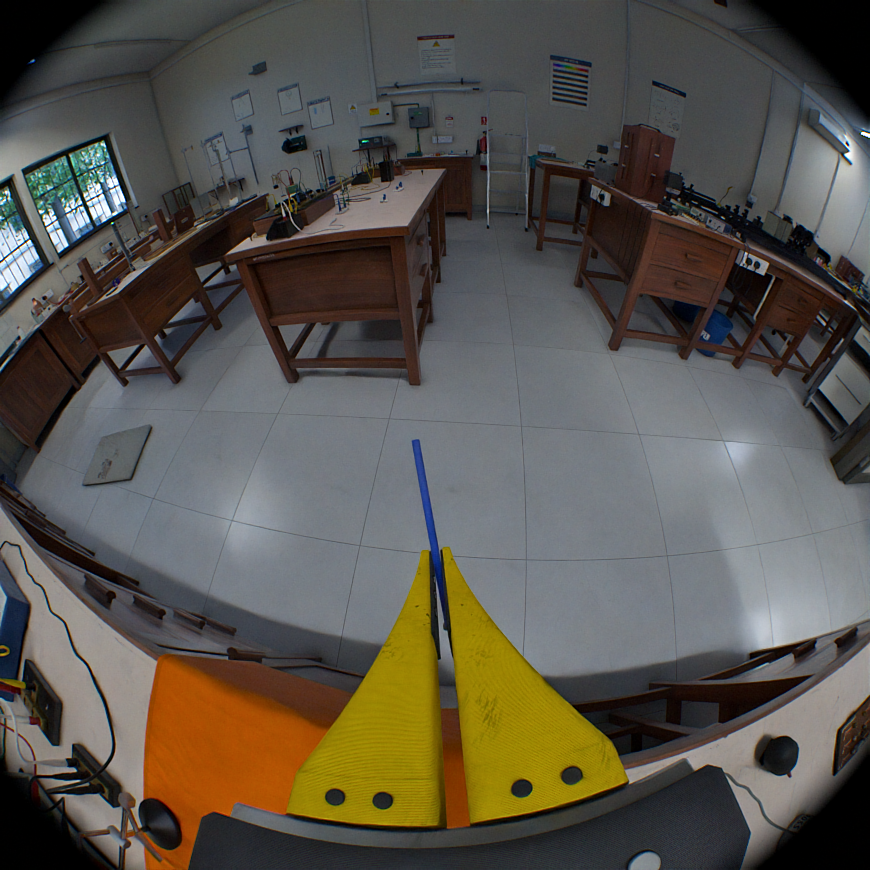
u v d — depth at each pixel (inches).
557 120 93.87
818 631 21.25
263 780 5.33
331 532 45.50
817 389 51.30
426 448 53.70
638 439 51.78
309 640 35.78
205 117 89.85
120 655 7.27
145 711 6.05
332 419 58.90
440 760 2.06
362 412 59.44
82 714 4.81
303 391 64.20
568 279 89.59
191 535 45.17
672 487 45.24
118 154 70.33
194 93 75.10
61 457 58.94
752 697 11.52
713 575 34.88
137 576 39.67
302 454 54.45
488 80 83.40
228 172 121.66
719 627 29.70
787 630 24.62
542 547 42.15
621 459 49.61
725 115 56.15
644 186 43.50
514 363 65.29
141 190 96.53
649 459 49.04
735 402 55.68
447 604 4.18
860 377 30.78
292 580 41.01
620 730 20.06
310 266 45.16
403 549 43.53
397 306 50.41
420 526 45.51
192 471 53.42
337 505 48.20
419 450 5.58
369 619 37.65
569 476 48.61
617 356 65.88
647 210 40.45
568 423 55.01
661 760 6.08
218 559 42.74
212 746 5.81
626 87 68.37
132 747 4.80
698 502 42.80
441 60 76.99
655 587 36.02
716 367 63.31
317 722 7.17
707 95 52.64
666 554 38.66
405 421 57.47
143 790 3.59
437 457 52.50
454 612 3.95
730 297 90.99
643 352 66.75
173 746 5.41
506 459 51.41
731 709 13.42
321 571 41.86
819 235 71.13
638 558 39.13
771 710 5.31
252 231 90.58
